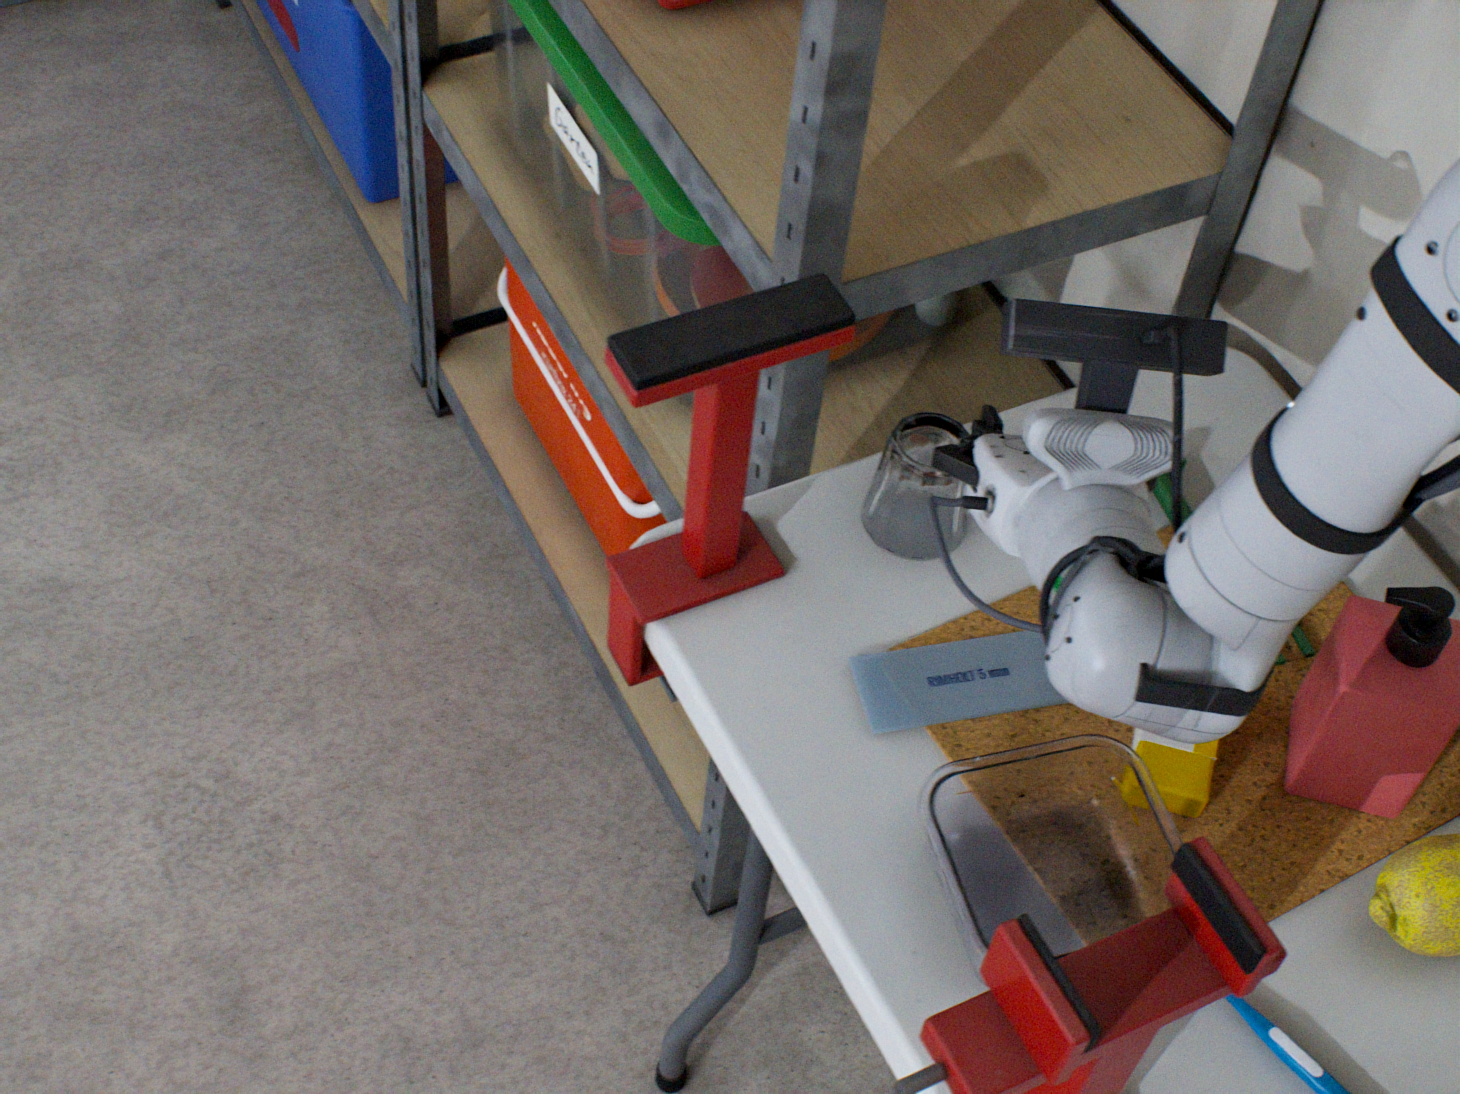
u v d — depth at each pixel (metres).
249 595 2.253
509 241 1.922
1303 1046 1.164
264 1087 1.884
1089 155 1.457
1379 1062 1.160
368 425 2.429
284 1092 1.882
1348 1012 1.180
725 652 1.319
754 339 1.170
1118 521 1.049
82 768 2.093
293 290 2.568
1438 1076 1.157
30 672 2.165
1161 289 1.666
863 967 1.180
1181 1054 1.156
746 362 1.174
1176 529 1.028
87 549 2.278
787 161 1.274
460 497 2.367
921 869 1.225
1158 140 1.475
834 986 1.996
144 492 2.338
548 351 2.122
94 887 2.005
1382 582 1.398
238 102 2.801
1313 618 1.367
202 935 1.981
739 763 1.267
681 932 2.023
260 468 2.374
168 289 2.554
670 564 1.352
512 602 2.274
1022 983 0.919
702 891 2.028
